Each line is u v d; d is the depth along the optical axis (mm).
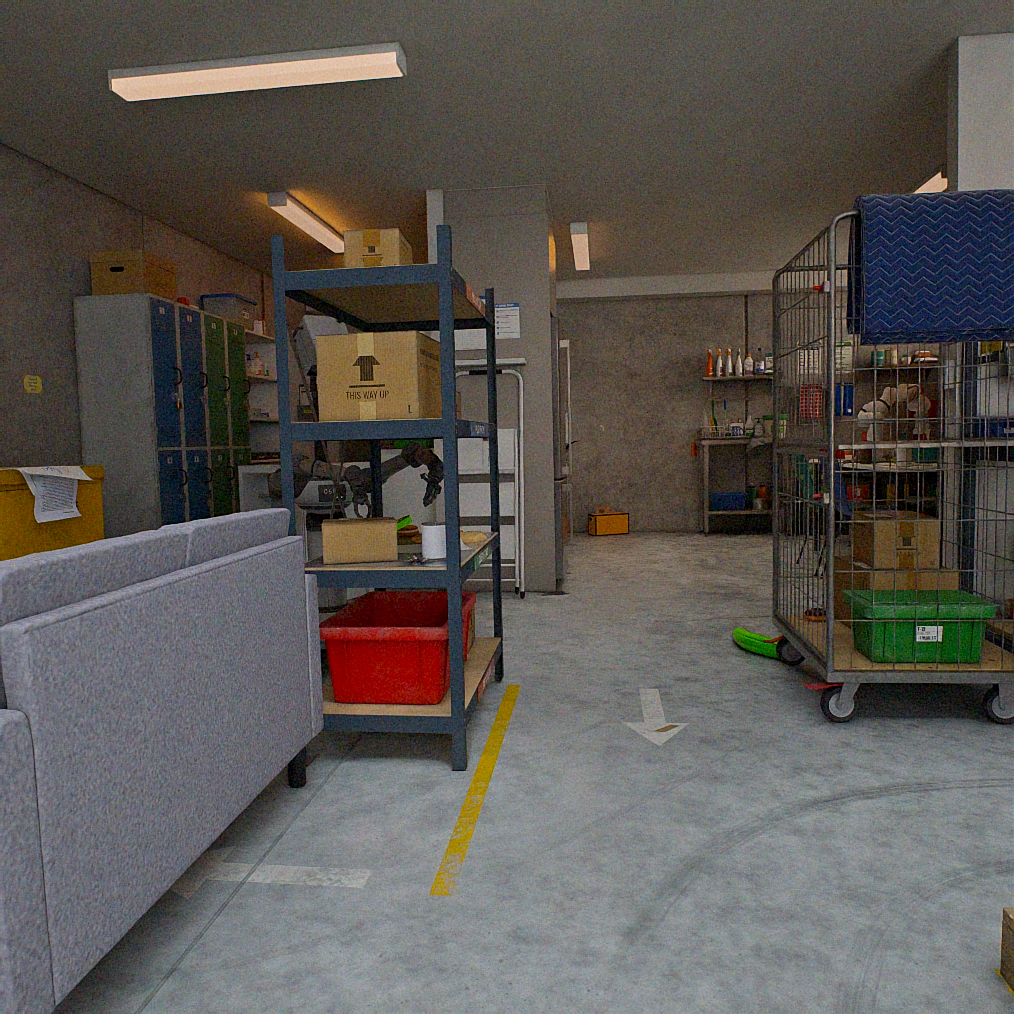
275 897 1604
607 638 3646
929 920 1468
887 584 2705
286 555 1924
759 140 4024
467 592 2773
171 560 1474
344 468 2828
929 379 7330
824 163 4385
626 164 4340
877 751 2265
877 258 2250
